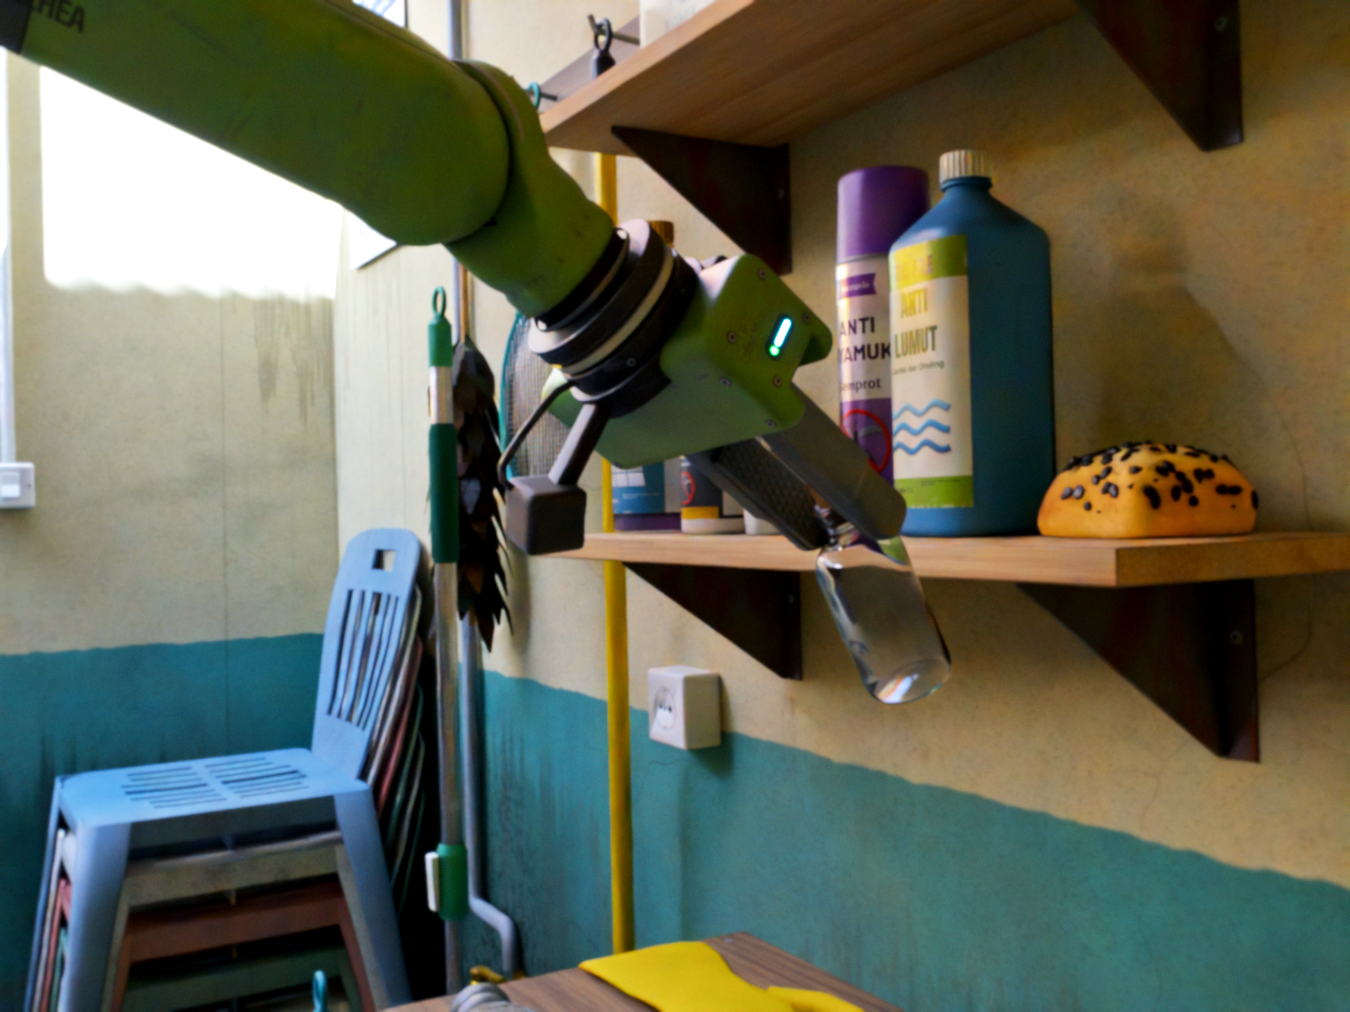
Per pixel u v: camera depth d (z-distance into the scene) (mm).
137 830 1698
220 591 2250
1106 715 828
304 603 2322
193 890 1733
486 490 1612
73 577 2135
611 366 468
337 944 1847
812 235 1090
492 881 1739
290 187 2321
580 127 1057
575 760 1509
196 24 407
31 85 2115
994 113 903
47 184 2124
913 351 770
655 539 924
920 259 762
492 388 1621
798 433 501
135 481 2184
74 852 1860
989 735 919
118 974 1679
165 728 2202
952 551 656
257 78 417
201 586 2235
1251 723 734
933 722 970
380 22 428
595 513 1451
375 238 2094
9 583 2088
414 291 1967
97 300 2159
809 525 561
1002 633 906
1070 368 848
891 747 1013
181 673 2216
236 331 2270
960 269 740
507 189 447
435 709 1921
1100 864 834
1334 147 687
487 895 1756
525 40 1593
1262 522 729
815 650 1097
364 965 1832
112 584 2164
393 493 2073
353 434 2259
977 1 810
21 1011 2087
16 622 2092
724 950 1145
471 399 1595
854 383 847
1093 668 836
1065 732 858
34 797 2101
